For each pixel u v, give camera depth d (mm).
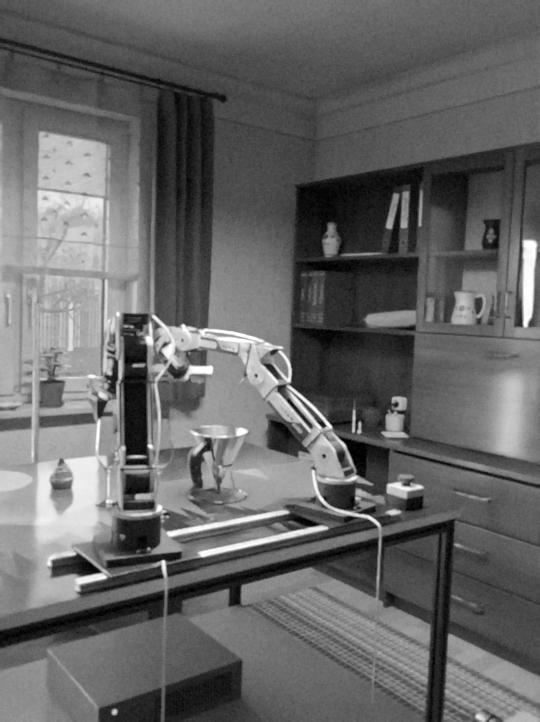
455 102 3334
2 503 1699
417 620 3039
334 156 3996
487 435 2853
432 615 1838
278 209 3991
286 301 4085
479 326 2874
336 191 3854
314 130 4110
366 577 3249
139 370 1376
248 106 3804
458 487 2801
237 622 2450
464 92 3293
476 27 2912
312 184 3684
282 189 3998
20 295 3239
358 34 3033
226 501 1790
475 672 2608
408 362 3576
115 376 1645
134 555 1271
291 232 4065
